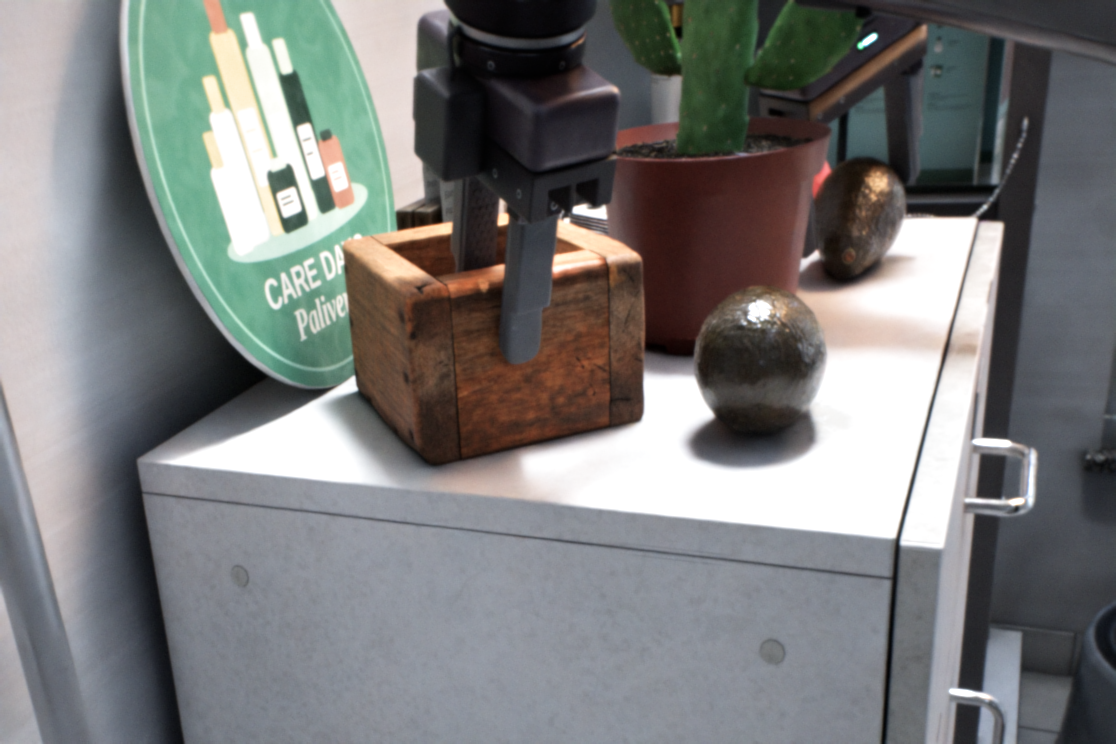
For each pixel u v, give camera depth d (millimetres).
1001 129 1230
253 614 708
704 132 769
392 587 661
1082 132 1821
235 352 817
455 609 650
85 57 666
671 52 779
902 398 687
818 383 631
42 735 610
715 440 656
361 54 933
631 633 612
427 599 655
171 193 667
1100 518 2002
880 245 893
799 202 755
